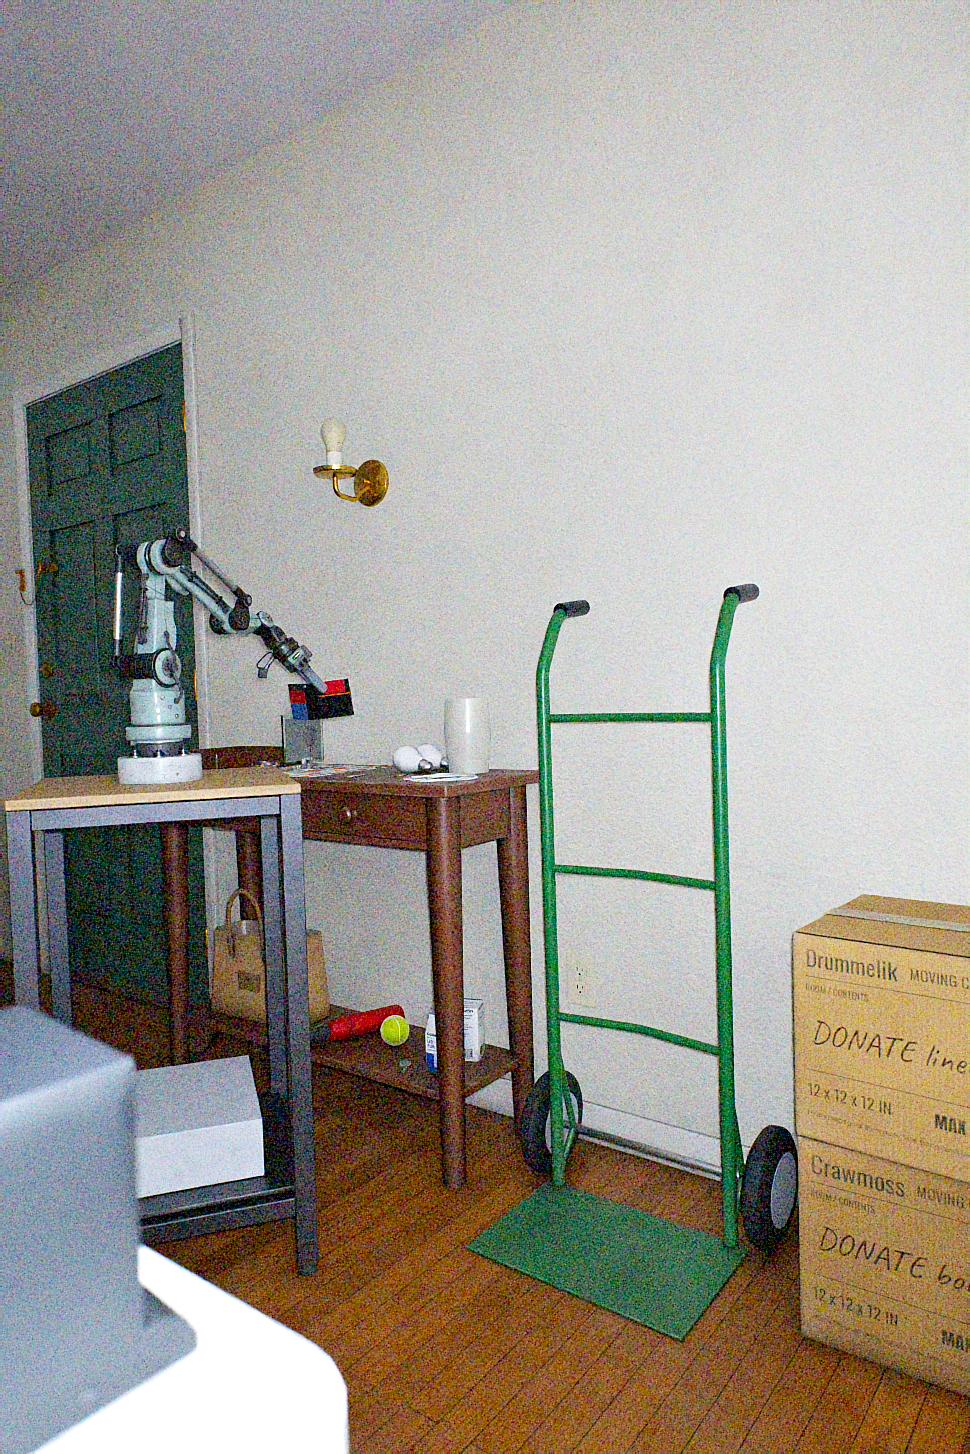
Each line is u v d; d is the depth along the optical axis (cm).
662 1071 191.4
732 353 175.0
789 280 168.0
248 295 256.6
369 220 228.3
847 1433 121.4
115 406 298.0
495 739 213.0
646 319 185.2
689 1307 146.0
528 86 199.0
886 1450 118.6
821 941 135.0
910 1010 127.6
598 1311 146.7
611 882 196.5
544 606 203.2
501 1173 189.6
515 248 203.1
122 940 311.1
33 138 242.3
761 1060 178.5
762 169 169.9
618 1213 172.4
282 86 224.7
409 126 219.2
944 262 152.7
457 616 217.9
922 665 157.8
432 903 184.0
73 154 249.9
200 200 267.0
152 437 287.5
